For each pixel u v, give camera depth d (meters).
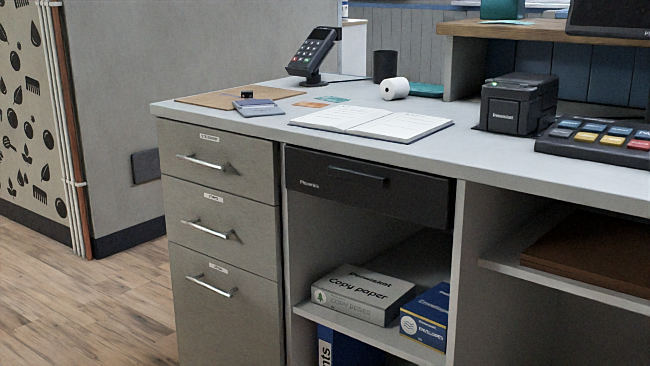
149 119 2.936
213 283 1.687
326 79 2.007
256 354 1.648
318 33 1.899
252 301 1.602
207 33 3.103
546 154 1.180
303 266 1.559
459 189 1.169
